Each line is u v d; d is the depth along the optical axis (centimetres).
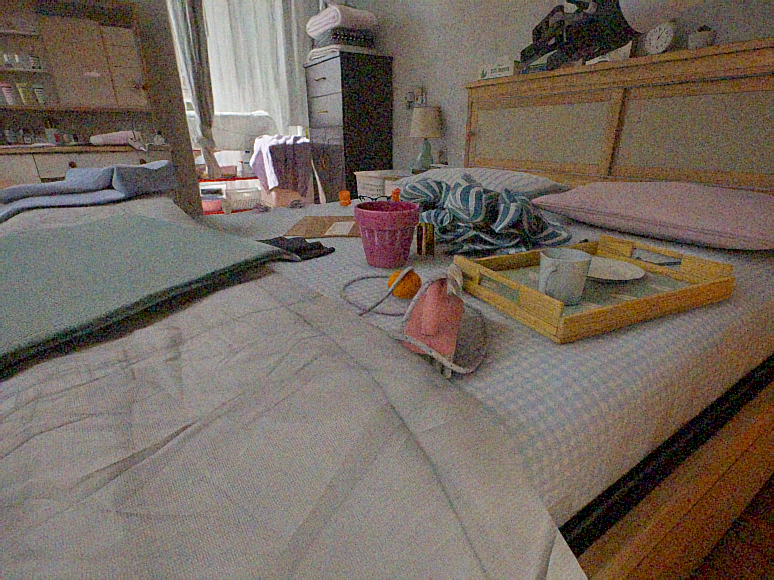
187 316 33.8
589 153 162.5
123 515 16.6
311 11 319.7
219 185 444.3
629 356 53.2
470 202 96.1
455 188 106.6
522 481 22.0
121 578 14.9
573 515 49.3
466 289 73.4
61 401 22.9
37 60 223.7
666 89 137.3
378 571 16.7
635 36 47.5
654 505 49.2
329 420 21.0
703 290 65.3
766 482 98.1
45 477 17.6
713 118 128.5
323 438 20.3
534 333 58.2
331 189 317.8
